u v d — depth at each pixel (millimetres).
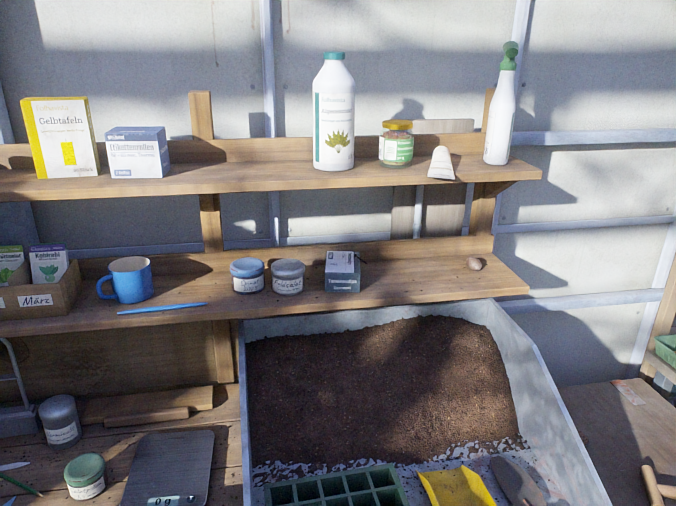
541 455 1139
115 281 1078
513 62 1085
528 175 1114
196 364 1365
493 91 1202
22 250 1099
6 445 1179
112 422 1223
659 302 1736
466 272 1263
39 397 1319
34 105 955
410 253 1332
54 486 1077
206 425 1246
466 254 1365
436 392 1234
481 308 1345
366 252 1308
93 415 1242
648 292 1676
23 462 1132
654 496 1157
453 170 1106
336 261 1194
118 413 1249
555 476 1089
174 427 1242
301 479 1032
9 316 1032
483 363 1263
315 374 1213
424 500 1049
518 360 1212
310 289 1172
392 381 1206
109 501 1044
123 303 1099
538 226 1555
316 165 1094
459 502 1043
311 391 1188
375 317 1296
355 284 1151
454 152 1242
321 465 1127
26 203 1210
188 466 1106
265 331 1254
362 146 1194
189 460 1122
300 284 1145
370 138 1190
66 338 1267
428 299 1161
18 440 1193
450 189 1359
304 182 1029
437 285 1197
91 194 963
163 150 1033
